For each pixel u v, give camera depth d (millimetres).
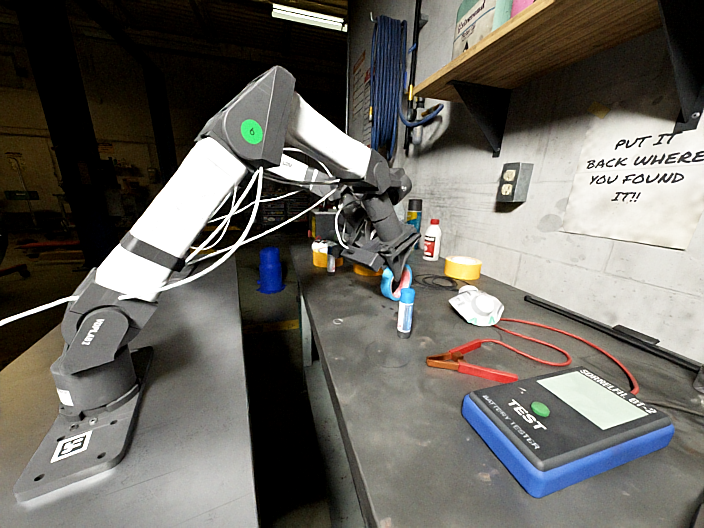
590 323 532
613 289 555
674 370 409
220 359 388
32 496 211
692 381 385
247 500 214
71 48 3079
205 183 302
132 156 6552
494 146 810
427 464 257
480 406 285
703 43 402
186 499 214
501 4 634
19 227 6322
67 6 5309
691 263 449
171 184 291
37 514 201
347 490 877
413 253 1143
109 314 257
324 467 947
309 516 938
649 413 276
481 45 555
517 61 599
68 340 247
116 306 267
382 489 235
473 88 738
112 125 6276
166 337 440
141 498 213
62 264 3743
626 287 534
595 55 563
